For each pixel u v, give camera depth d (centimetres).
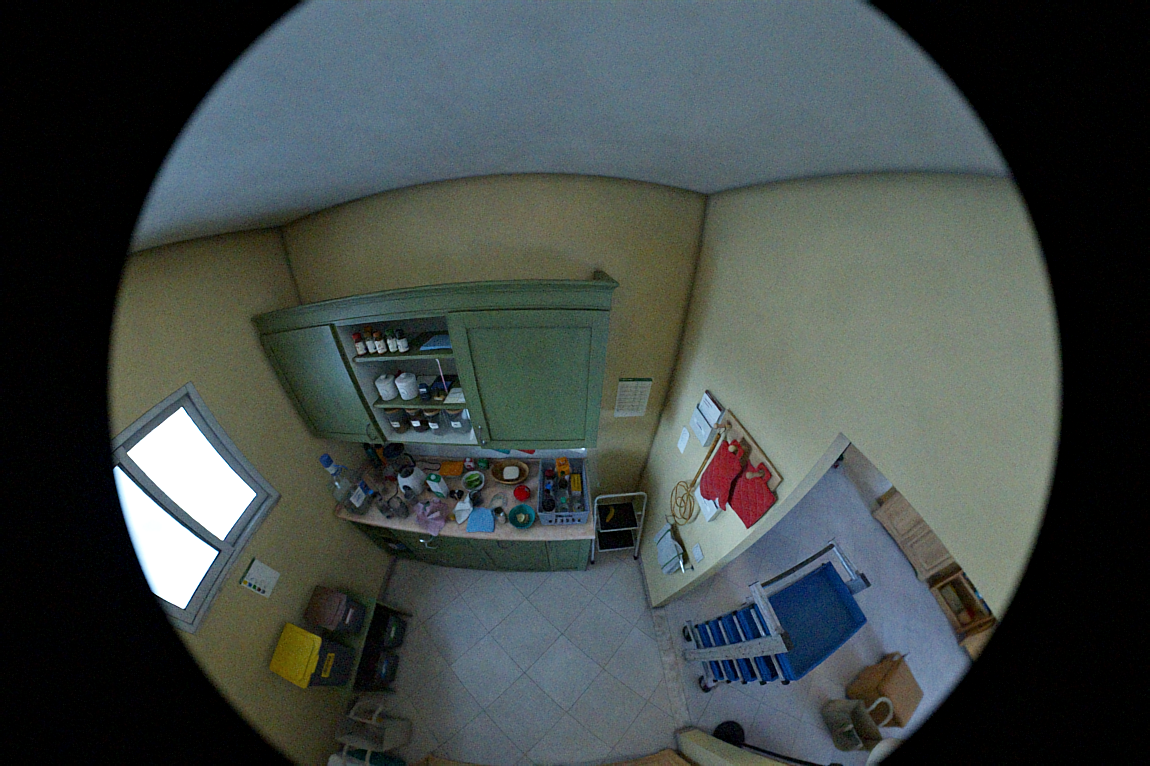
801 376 55.8
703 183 74.8
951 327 18.0
